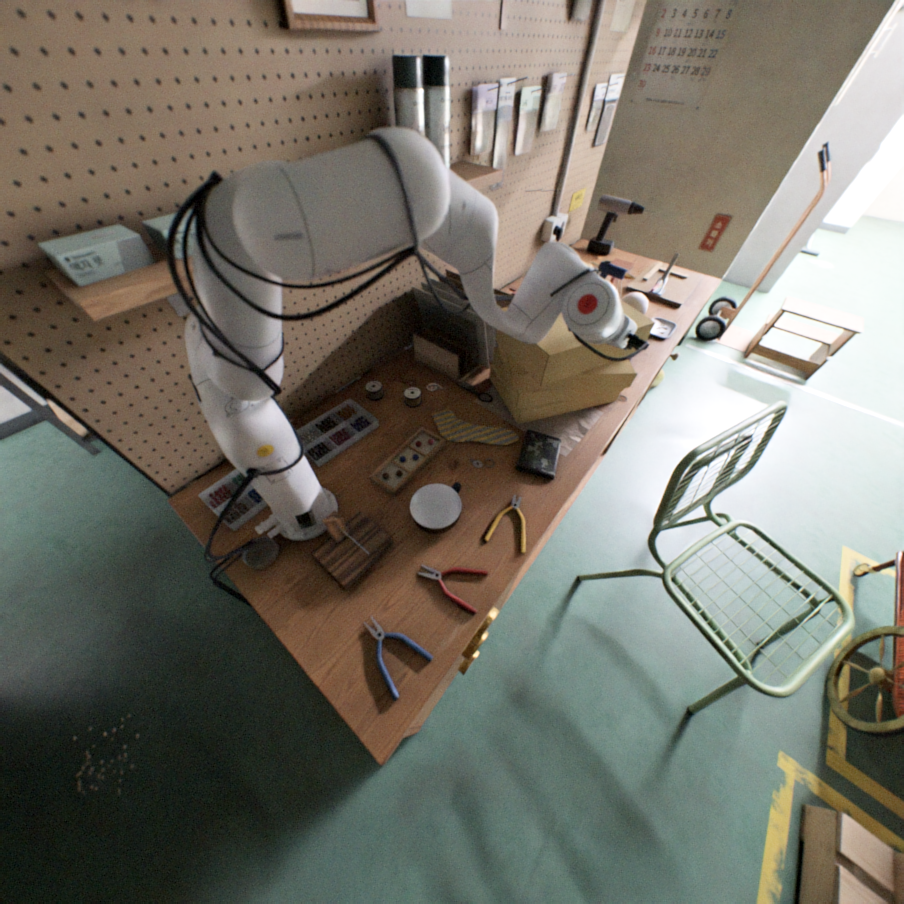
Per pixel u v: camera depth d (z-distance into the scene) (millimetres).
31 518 1615
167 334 589
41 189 416
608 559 1563
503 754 1130
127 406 597
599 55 1119
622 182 2295
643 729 1180
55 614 1359
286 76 539
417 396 913
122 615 1363
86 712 1170
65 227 445
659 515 966
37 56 371
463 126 846
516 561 667
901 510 1771
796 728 1193
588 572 1522
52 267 453
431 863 978
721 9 1661
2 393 1827
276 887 943
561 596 1454
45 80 382
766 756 1144
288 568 646
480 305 470
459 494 760
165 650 1291
